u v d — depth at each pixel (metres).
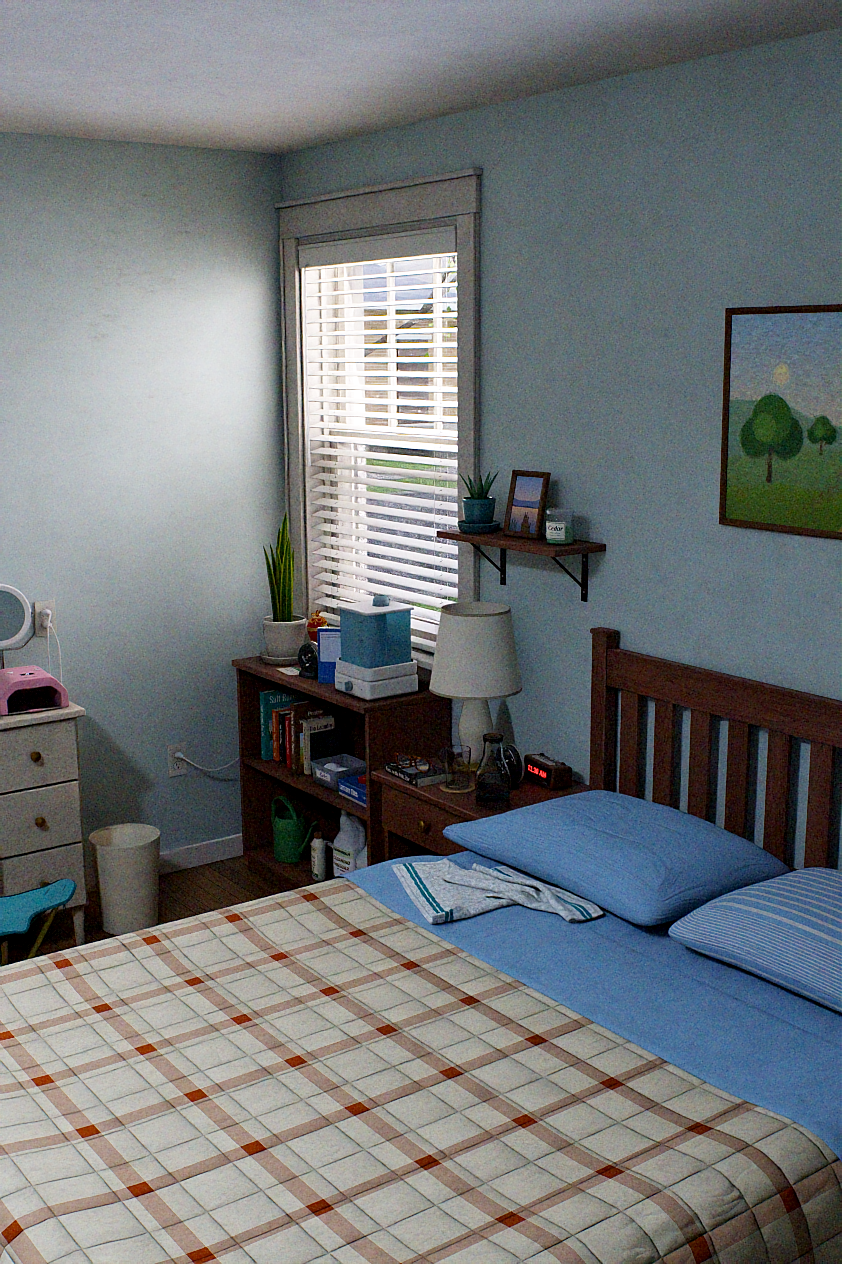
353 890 3.058
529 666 3.887
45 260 4.197
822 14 2.705
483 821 3.304
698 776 3.346
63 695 3.997
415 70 3.260
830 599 3.017
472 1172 2.013
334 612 4.872
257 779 4.750
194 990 2.604
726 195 3.110
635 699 3.492
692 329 3.244
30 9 2.627
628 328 3.413
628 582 3.524
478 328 3.874
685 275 3.240
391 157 4.118
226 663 4.799
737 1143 2.050
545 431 3.711
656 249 3.304
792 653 3.122
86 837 4.582
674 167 3.225
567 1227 1.854
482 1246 1.823
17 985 2.598
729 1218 1.914
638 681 3.466
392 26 2.814
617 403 3.477
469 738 3.831
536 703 3.882
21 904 3.467
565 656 3.757
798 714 3.064
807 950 2.530
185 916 4.407
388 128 4.105
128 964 2.699
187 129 4.081
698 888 2.916
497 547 3.653
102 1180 1.986
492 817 3.304
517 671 3.797
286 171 4.602
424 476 4.212
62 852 4.042
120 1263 1.784
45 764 3.968
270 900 2.997
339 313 4.689
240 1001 2.560
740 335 3.120
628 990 2.584
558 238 3.576
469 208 3.820
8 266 4.132
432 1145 2.084
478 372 3.898
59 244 4.215
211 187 4.485
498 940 2.815
